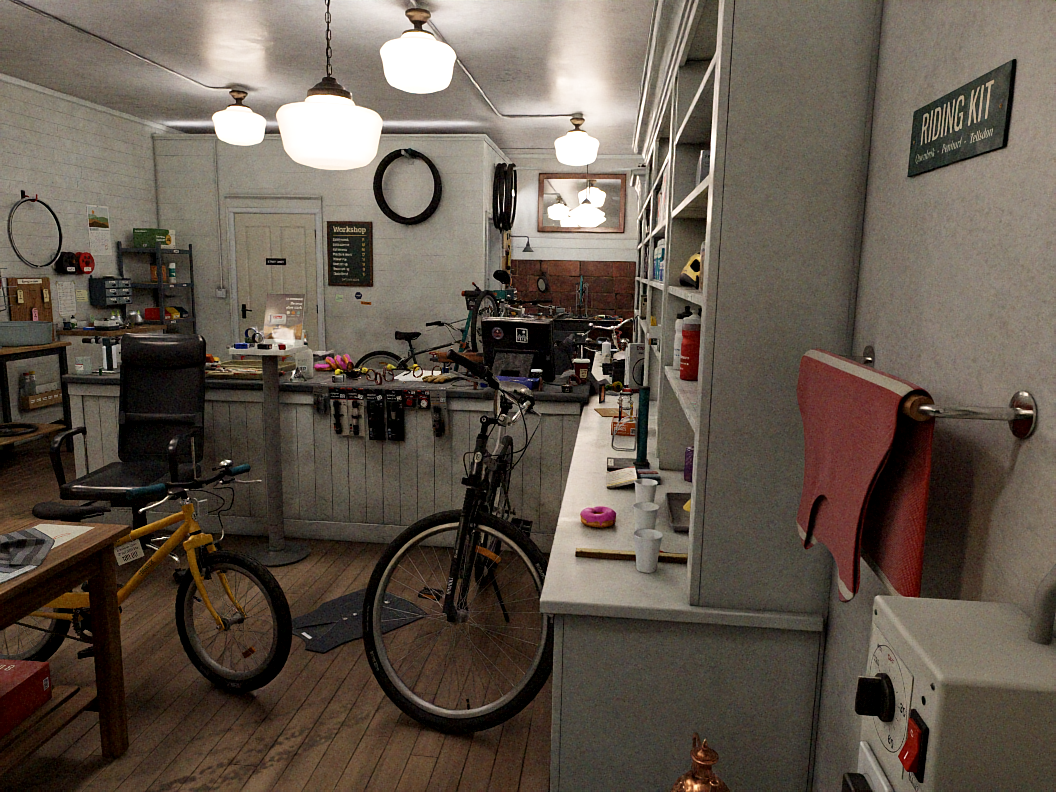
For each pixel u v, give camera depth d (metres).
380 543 4.135
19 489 4.976
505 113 6.988
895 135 1.275
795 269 1.450
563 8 4.148
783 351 1.477
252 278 7.939
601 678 1.631
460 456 4.020
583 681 1.636
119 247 7.292
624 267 9.472
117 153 7.262
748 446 1.515
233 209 7.820
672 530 2.041
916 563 0.925
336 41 4.843
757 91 1.406
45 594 1.991
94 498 3.435
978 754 0.673
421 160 7.544
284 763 2.298
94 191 6.961
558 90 6.050
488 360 4.337
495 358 4.264
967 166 1.008
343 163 2.901
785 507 1.526
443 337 7.812
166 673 2.787
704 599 1.576
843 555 1.059
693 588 1.575
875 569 1.053
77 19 4.503
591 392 4.318
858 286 1.438
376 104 6.709
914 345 1.162
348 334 7.918
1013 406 0.856
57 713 2.193
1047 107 0.824
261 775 2.242
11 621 1.880
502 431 3.241
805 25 1.379
